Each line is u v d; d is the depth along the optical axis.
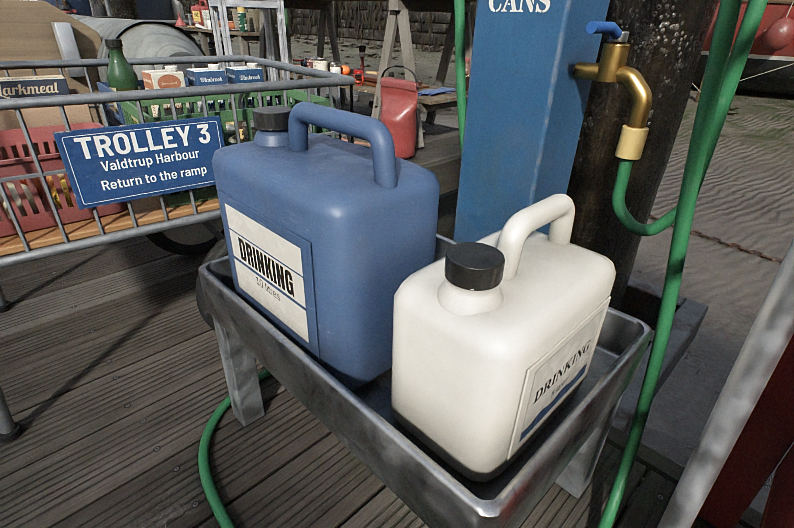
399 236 0.494
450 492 0.379
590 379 0.588
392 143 0.459
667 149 0.933
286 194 0.468
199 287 0.889
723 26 0.413
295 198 0.458
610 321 0.620
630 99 0.822
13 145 0.839
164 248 1.323
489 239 0.520
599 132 0.854
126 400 0.880
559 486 0.742
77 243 0.714
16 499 0.698
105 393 0.895
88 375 0.936
